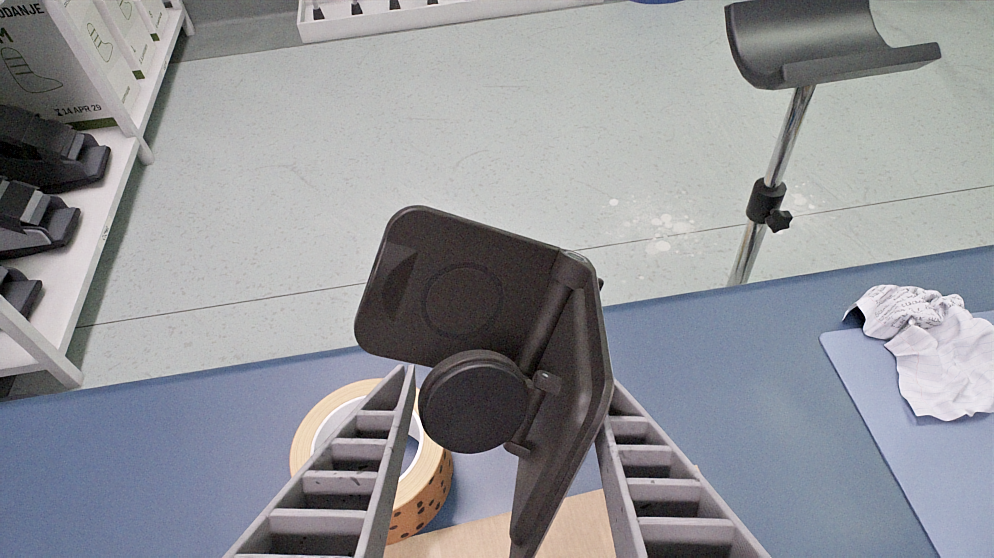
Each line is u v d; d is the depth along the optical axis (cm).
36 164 160.4
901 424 49.0
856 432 49.1
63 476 51.2
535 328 26.0
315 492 13.2
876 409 49.9
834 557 43.4
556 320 25.8
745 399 51.5
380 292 23.9
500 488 48.1
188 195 179.9
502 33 226.7
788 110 82.9
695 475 13.3
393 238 23.5
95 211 162.5
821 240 153.0
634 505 13.2
